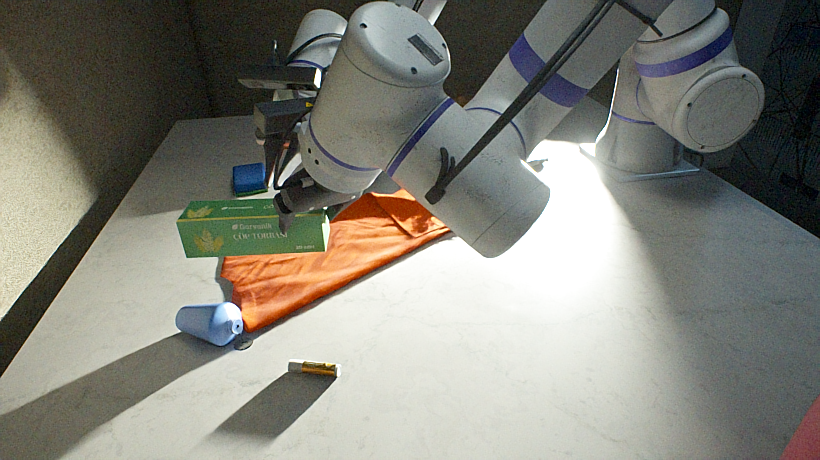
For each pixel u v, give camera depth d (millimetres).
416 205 1011
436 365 663
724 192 1069
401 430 579
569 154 1256
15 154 845
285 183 601
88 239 1050
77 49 1092
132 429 586
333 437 572
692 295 779
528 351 682
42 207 904
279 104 592
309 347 695
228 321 681
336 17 870
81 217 1032
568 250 890
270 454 555
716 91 858
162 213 1027
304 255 881
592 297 778
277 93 771
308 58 814
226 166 1224
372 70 415
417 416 595
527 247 900
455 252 890
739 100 869
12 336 790
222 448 563
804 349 678
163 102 1601
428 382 639
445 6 2181
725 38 834
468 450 556
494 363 665
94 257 894
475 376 646
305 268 848
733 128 896
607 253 880
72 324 743
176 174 1189
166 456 555
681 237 921
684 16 813
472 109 529
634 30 480
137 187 1132
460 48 2287
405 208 1009
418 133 452
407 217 985
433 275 833
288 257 877
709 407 600
